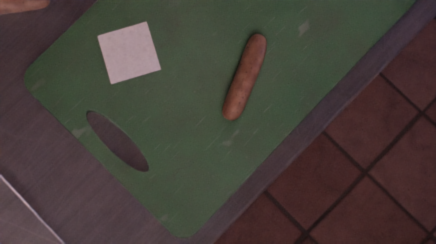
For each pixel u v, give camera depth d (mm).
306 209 1855
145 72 988
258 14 1005
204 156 967
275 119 976
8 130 985
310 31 1000
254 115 977
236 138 971
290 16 1004
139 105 980
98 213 963
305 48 995
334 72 989
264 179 972
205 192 958
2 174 973
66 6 1018
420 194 1862
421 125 1895
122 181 961
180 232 948
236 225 1847
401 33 1011
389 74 1922
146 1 1008
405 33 1011
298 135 983
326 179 1869
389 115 1901
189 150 968
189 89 984
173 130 974
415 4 1019
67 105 980
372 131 1893
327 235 1842
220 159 966
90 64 991
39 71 989
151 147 969
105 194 968
